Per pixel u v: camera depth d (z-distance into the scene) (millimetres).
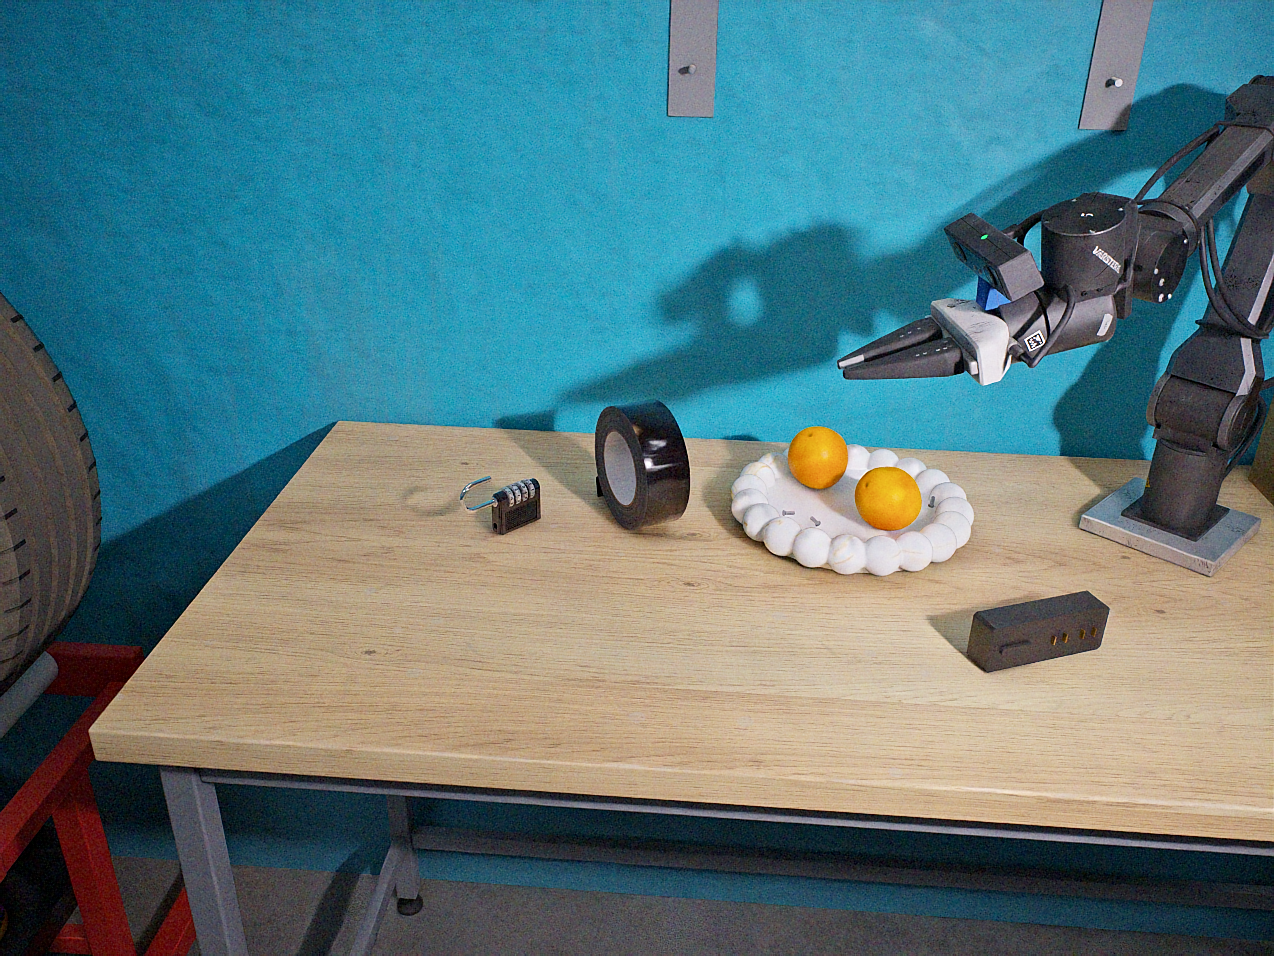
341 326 1325
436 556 1075
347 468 1247
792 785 805
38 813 1201
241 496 1443
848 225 1225
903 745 836
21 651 1126
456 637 952
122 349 1361
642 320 1292
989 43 1131
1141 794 793
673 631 967
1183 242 855
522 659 925
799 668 922
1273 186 1018
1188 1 1100
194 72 1205
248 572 1042
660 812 877
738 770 807
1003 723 862
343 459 1268
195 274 1309
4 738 1666
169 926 1575
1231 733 856
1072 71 1137
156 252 1301
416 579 1036
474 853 1698
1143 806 789
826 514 1125
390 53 1180
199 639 942
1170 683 913
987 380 804
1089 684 910
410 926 1647
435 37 1169
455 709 864
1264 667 936
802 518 1116
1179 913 1643
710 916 1675
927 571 1068
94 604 1540
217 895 948
